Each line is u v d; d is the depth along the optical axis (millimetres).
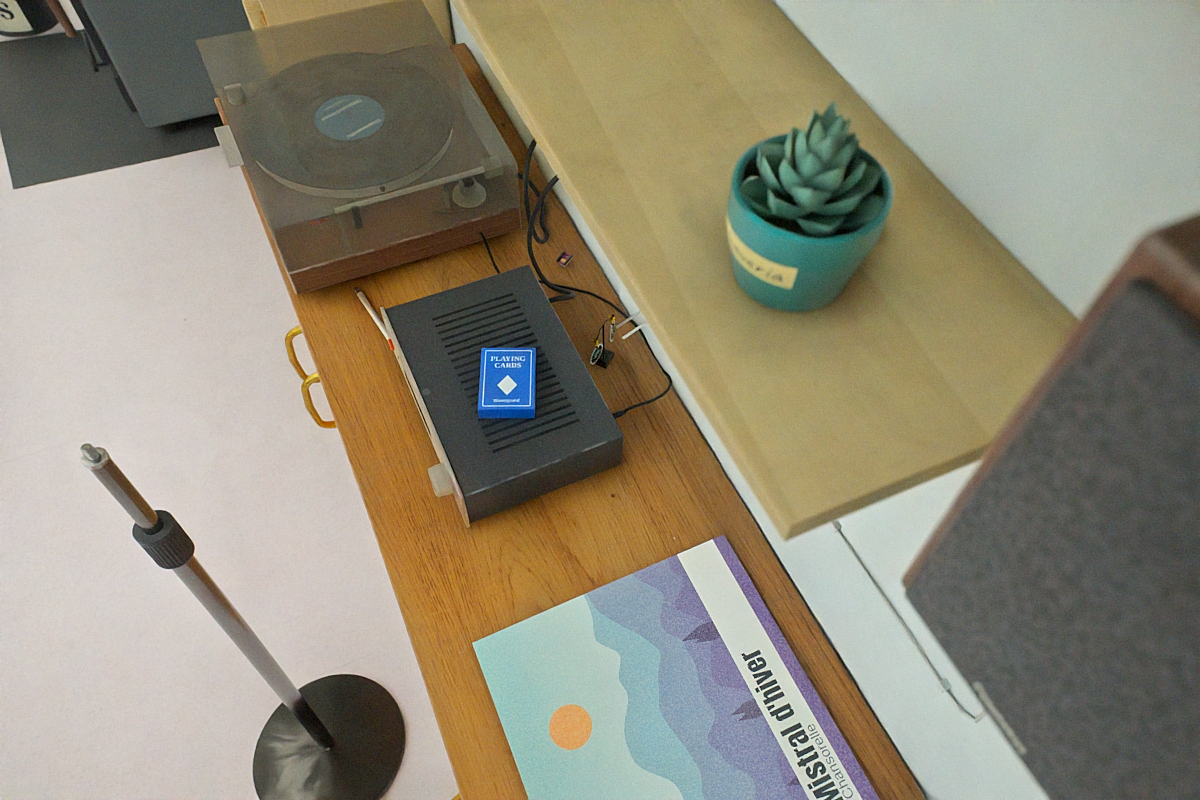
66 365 2134
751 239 502
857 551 895
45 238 2349
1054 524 319
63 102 2627
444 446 1066
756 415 501
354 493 1960
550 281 1320
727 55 681
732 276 559
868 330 537
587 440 1074
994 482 340
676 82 663
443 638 1017
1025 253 565
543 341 1157
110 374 2123
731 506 1117
